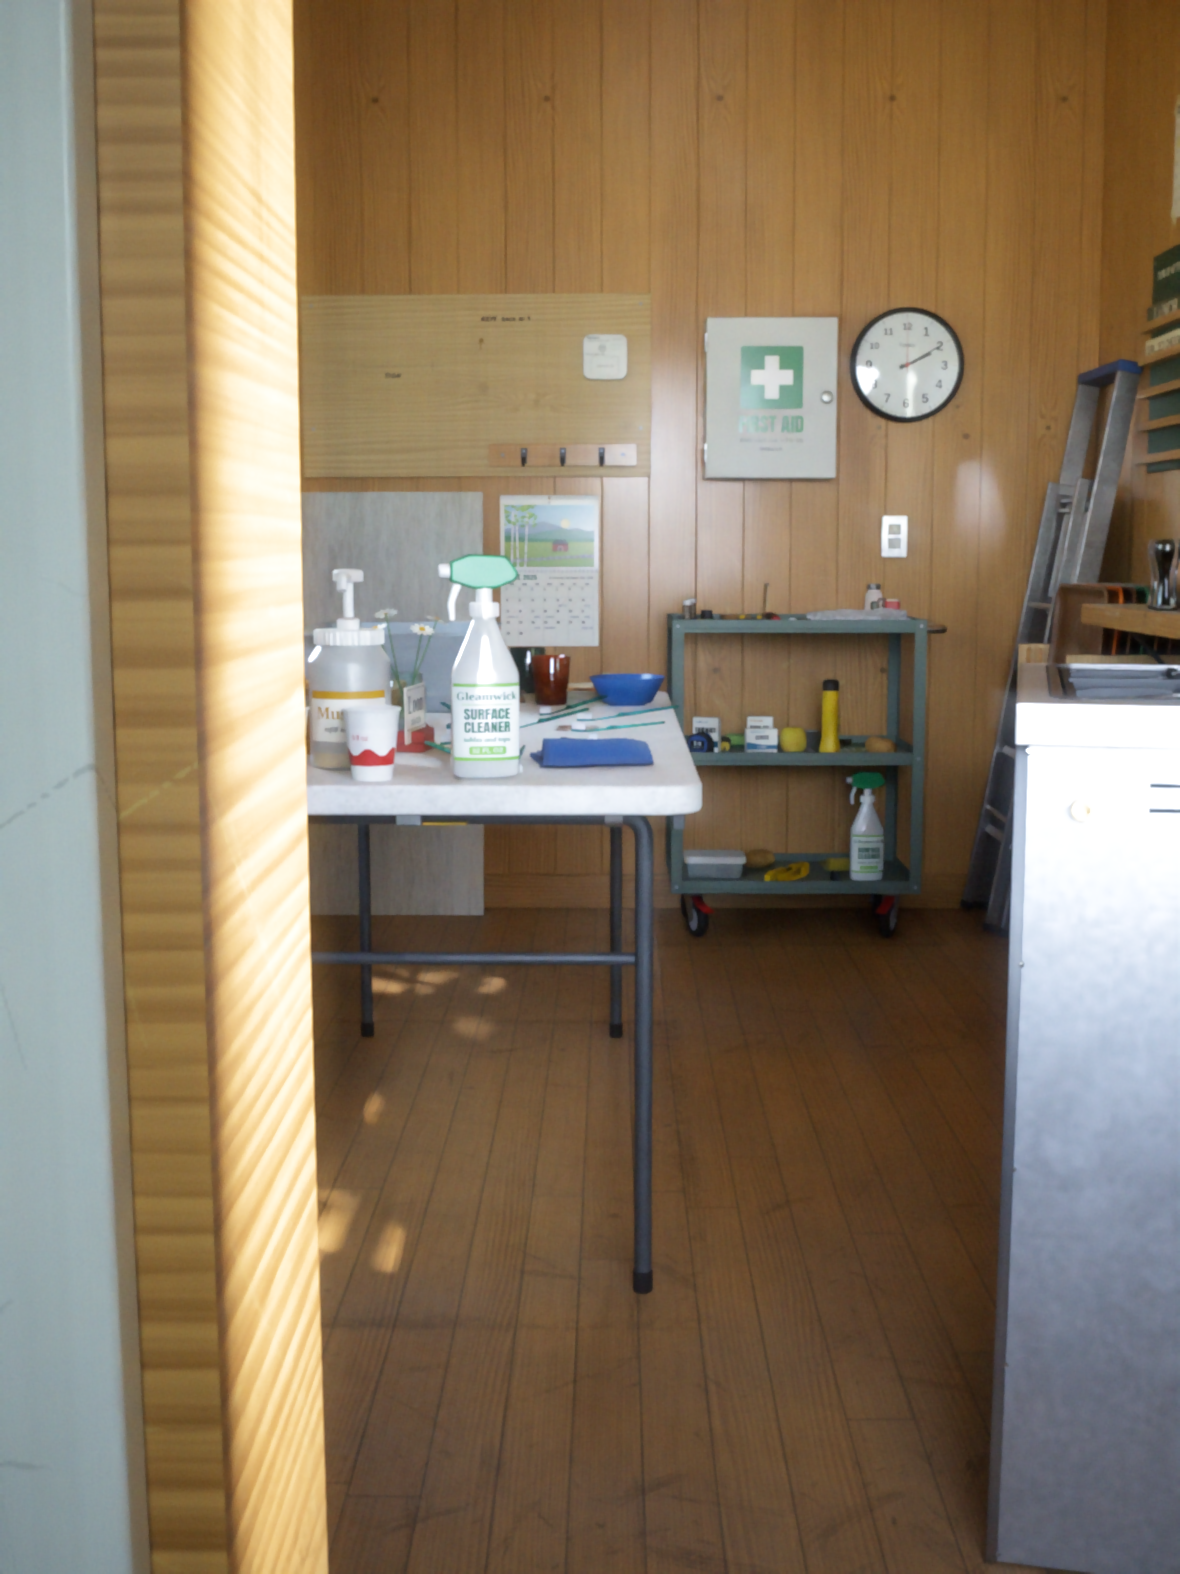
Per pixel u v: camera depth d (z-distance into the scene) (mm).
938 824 5059
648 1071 2407
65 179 312
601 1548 1815
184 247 329
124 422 333
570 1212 2752
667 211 4843
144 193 327
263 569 406
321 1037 3744
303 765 459
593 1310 2394
